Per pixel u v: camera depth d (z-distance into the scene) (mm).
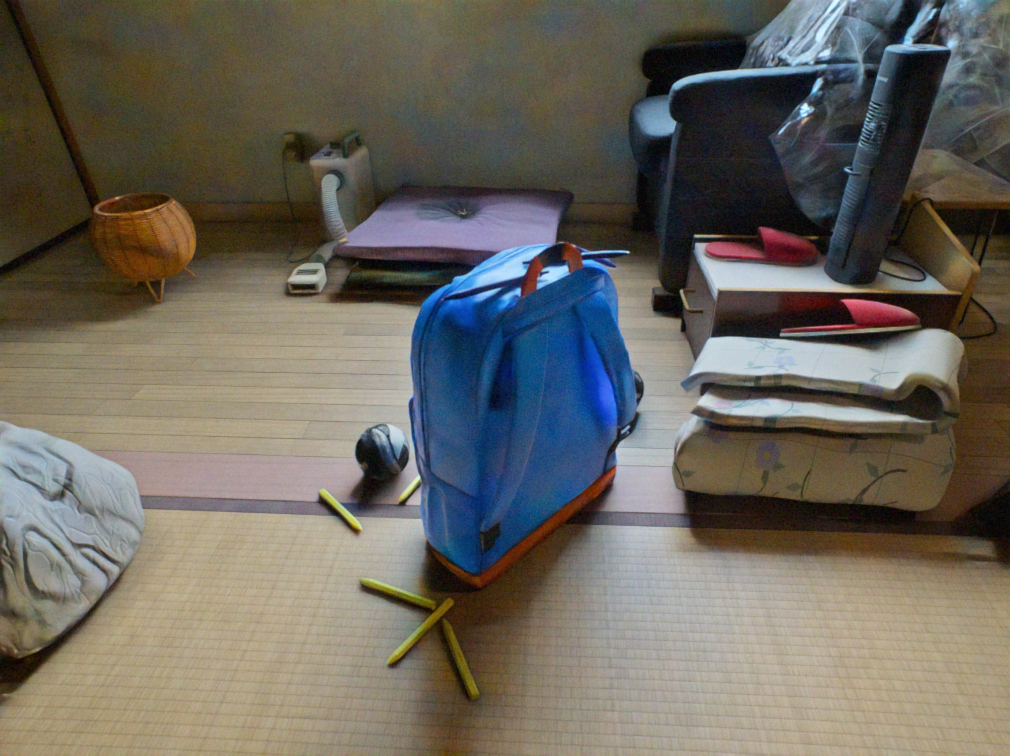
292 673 817
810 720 759
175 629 872
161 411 1294
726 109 1325
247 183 2158
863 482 983
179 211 1664
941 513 1033
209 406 1306
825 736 743
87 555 854
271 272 1860
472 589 923
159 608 901
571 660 828
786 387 1068
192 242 1708
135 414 1286
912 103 1034
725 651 836
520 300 736
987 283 1742
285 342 1520
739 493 1019
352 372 1406
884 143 1076
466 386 743
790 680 801
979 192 1400
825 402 1028
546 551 981
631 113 1727
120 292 1764
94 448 1198
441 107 1986
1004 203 1347
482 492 824
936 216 1256
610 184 2094
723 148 1376
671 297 1597
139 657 838
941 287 1207
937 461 974
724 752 730
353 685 802
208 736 751
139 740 749
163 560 973
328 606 901
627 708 774
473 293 734
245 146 2087
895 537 994
